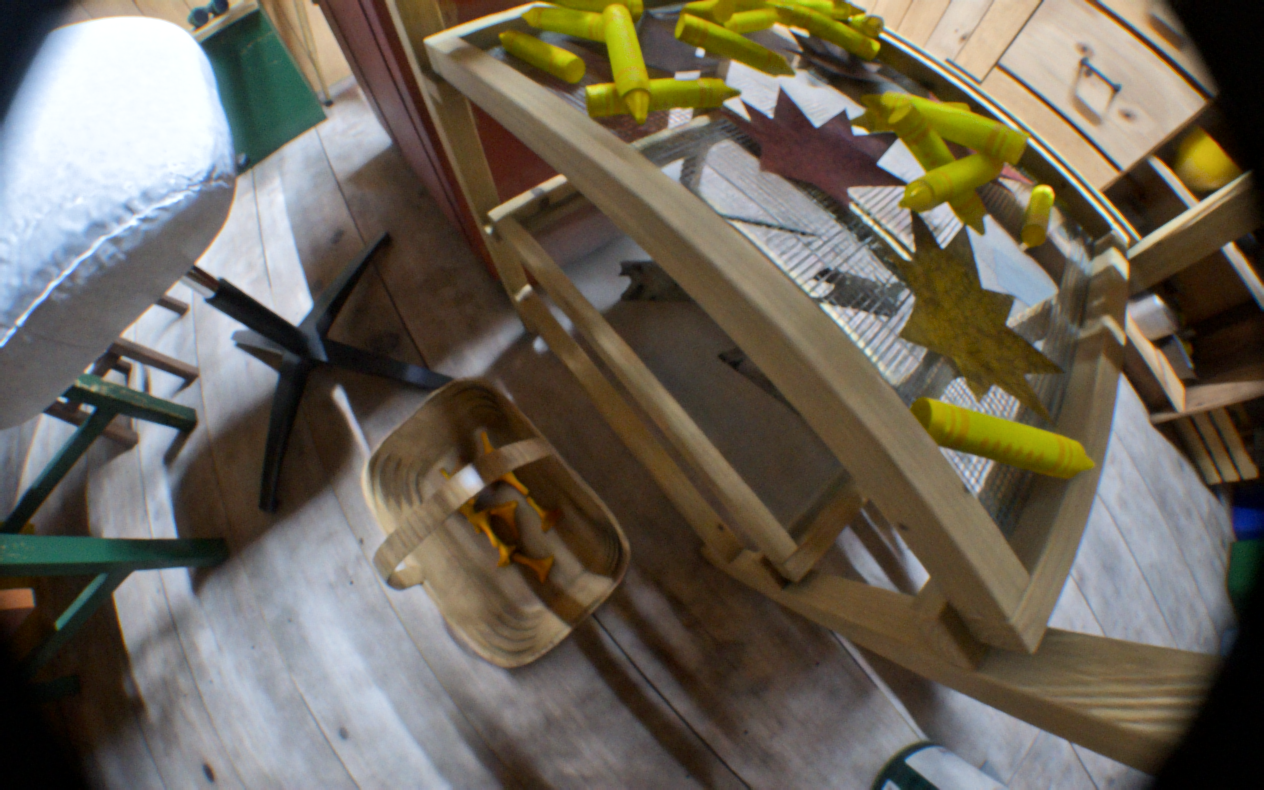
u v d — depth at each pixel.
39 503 0.322
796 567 0.240
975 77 0.646
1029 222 0.146
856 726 0.427
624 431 0.446
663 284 0.305
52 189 0.098
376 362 0.577
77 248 0.122
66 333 0.138
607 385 0.466
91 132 0.110
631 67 0.136
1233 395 0.377
